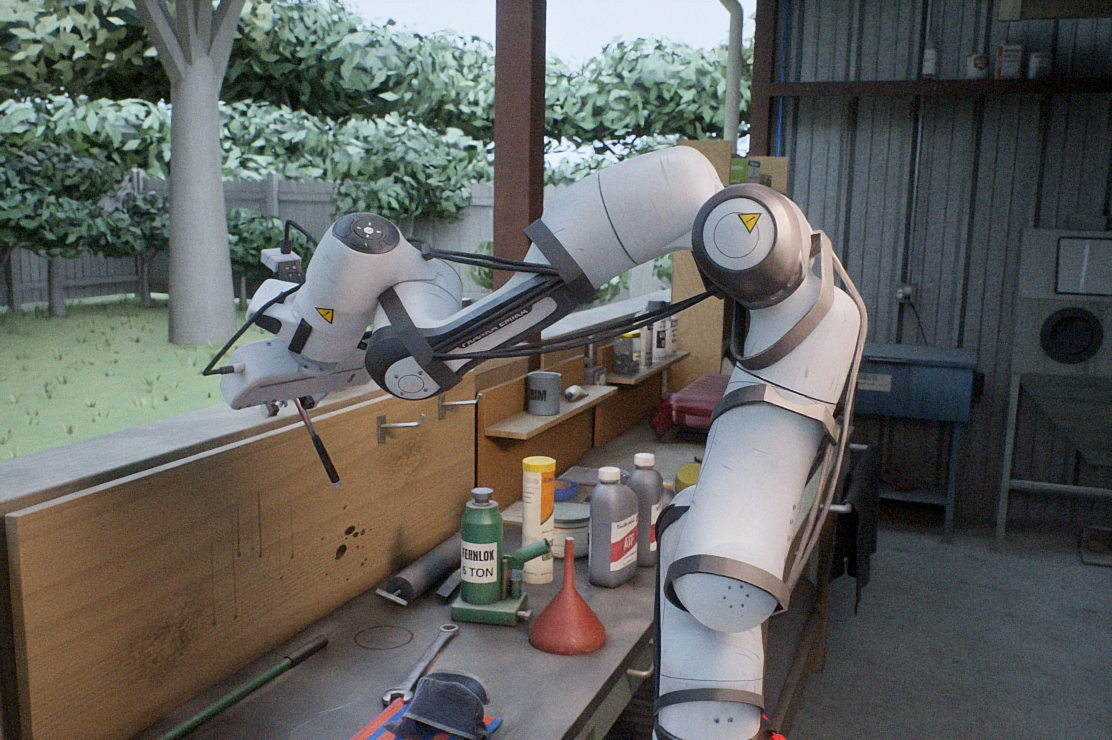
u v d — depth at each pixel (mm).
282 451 1672
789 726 2979
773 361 1037
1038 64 4980
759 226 987
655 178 1078
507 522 2421
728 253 997
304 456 1730
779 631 3113
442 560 1991
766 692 2749
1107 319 4620
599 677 1621
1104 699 3484
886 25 5365
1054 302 4682
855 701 3428
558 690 1574
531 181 2638
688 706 1105
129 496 1368
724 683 1092
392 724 1433
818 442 1071
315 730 1440
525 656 1689
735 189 1003
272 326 1219
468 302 2439
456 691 1399
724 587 996
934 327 5512
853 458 5771
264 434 1645
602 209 1092
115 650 1368
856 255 5595
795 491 1062
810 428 1051
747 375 1061
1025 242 4831
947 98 5321
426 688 1422
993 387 5462
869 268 5583
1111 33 5021
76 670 1308
